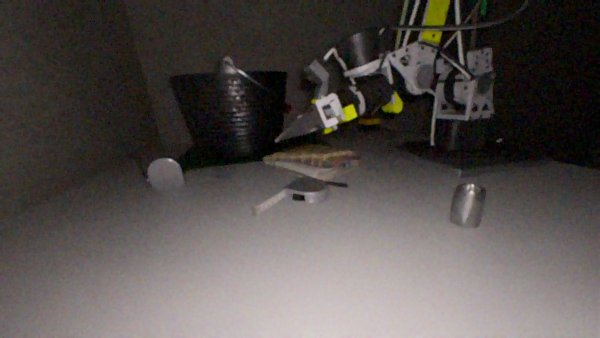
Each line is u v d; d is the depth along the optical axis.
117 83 0.937
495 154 0.449
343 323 0.161
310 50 1.358
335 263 0.219
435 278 0.194
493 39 1.632
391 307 0.171
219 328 0.163
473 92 0.430
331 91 1.468
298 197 0.343
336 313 0.169
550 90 1.918
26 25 0.564
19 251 0.270
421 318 0.161
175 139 1.335
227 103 0.522
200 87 0.507
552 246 0.223
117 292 0.201
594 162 2.321
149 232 0.293
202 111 0.538
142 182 0.487
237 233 0.278
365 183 0.406
